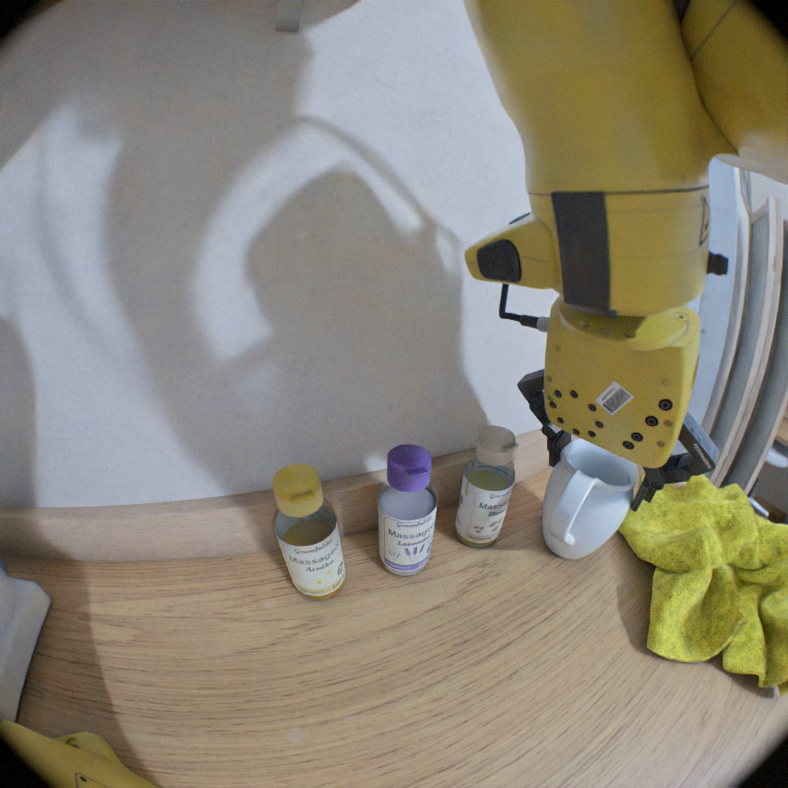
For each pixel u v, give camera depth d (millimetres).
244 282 176
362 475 258
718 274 71
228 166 143
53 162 80
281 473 168
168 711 79
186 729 73
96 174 103
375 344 226
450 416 277
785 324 502
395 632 166
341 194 178
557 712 95
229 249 165
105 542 167
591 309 105
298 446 231
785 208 545
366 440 252
